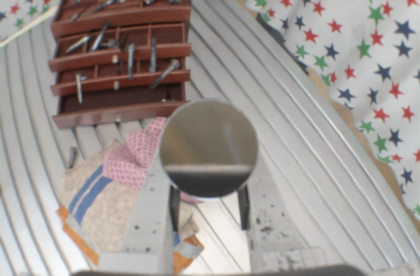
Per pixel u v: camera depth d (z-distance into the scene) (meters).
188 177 0.089
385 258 0.505
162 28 0.433
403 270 0.056
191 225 0.412
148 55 0.421
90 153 0.435
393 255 0.506
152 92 0.486
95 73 0.411
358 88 0.539
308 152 0.536
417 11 0.335
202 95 0.525
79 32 0.403
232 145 0.090
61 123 0.415
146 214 0.085
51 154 0.414
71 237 0.364
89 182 0.372
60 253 0.371
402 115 0.474
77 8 0.381
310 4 0.494
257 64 0.581
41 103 0.436
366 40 0.452
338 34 0.503
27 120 0.418
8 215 0.360
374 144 0.566
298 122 0.554
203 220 0.459
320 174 0.526
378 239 0.510
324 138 0.558
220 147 0.089
